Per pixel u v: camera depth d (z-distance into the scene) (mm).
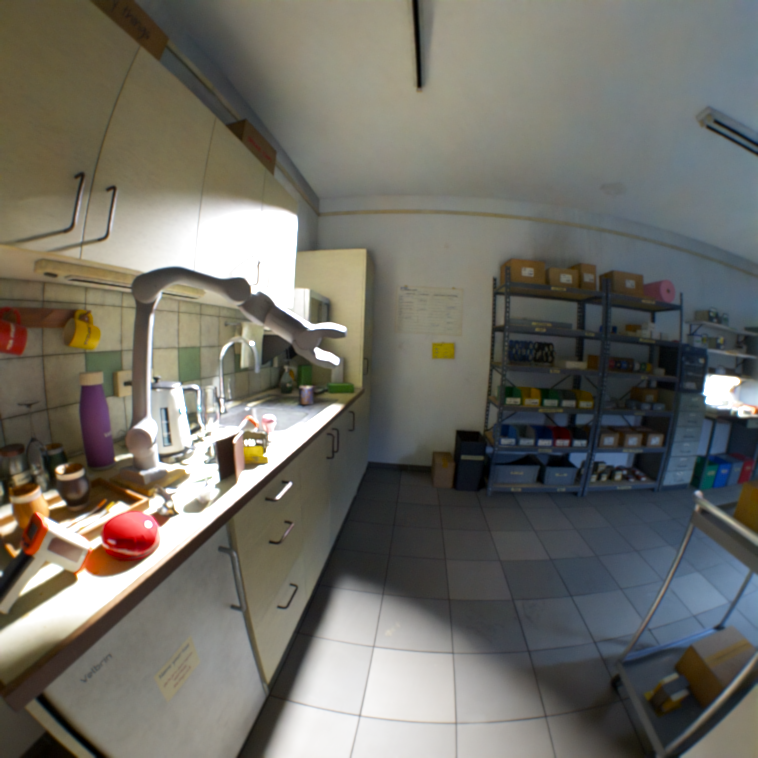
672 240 2215
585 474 2261
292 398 1859
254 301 735
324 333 746
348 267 2258
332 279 2289
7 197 265
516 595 1297
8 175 251
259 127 1553
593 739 446
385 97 1371
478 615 1197
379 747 589
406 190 2594
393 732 647
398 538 1881
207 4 617
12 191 271
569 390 2401
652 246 2285
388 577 1508
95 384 646
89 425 633
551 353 2322
